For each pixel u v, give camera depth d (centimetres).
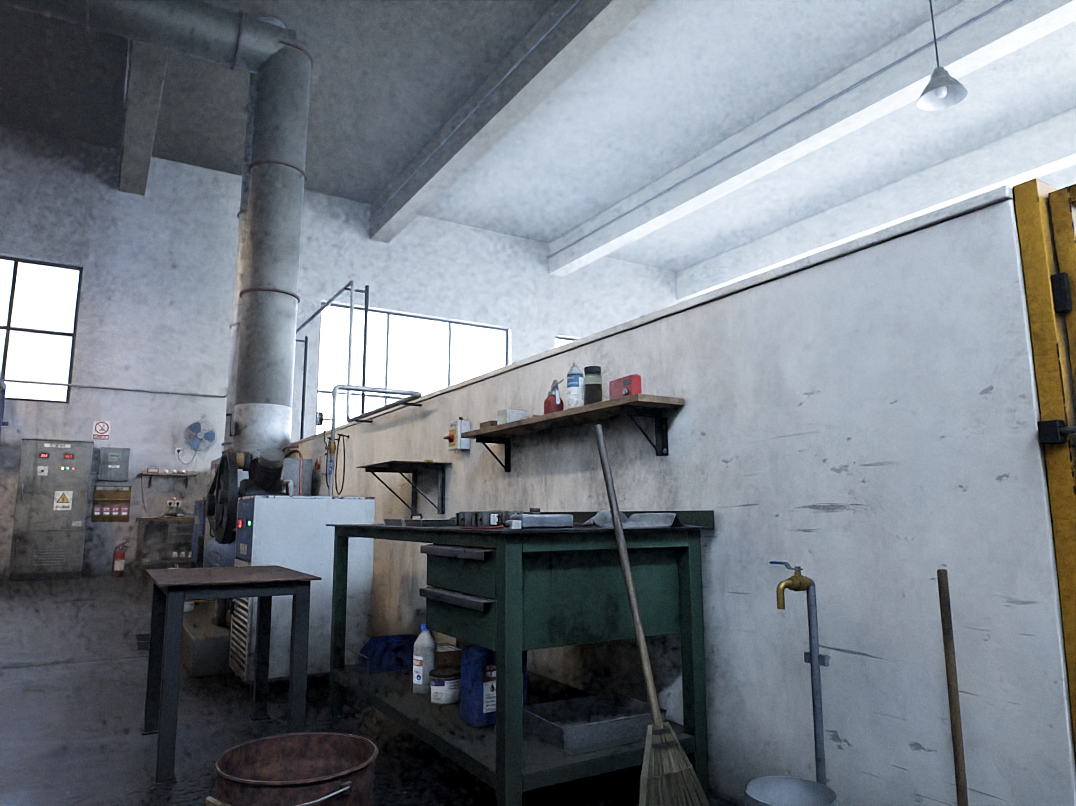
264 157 648.8
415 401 442.8
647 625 210.6
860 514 181.6
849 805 177.1
